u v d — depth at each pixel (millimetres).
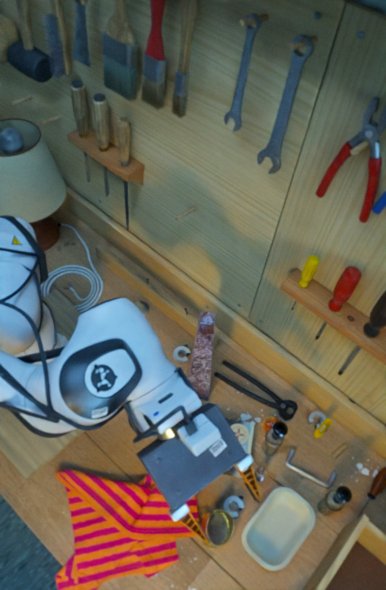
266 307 988
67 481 938
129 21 769
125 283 1237
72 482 935
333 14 540
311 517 907
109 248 1302
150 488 934
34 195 1093
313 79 610
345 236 732
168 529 902
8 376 525
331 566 793
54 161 1144
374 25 516
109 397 560
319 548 902
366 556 889
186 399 590
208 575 864
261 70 656
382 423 982
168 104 827
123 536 885
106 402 559
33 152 1038
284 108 625
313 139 667
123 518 903
